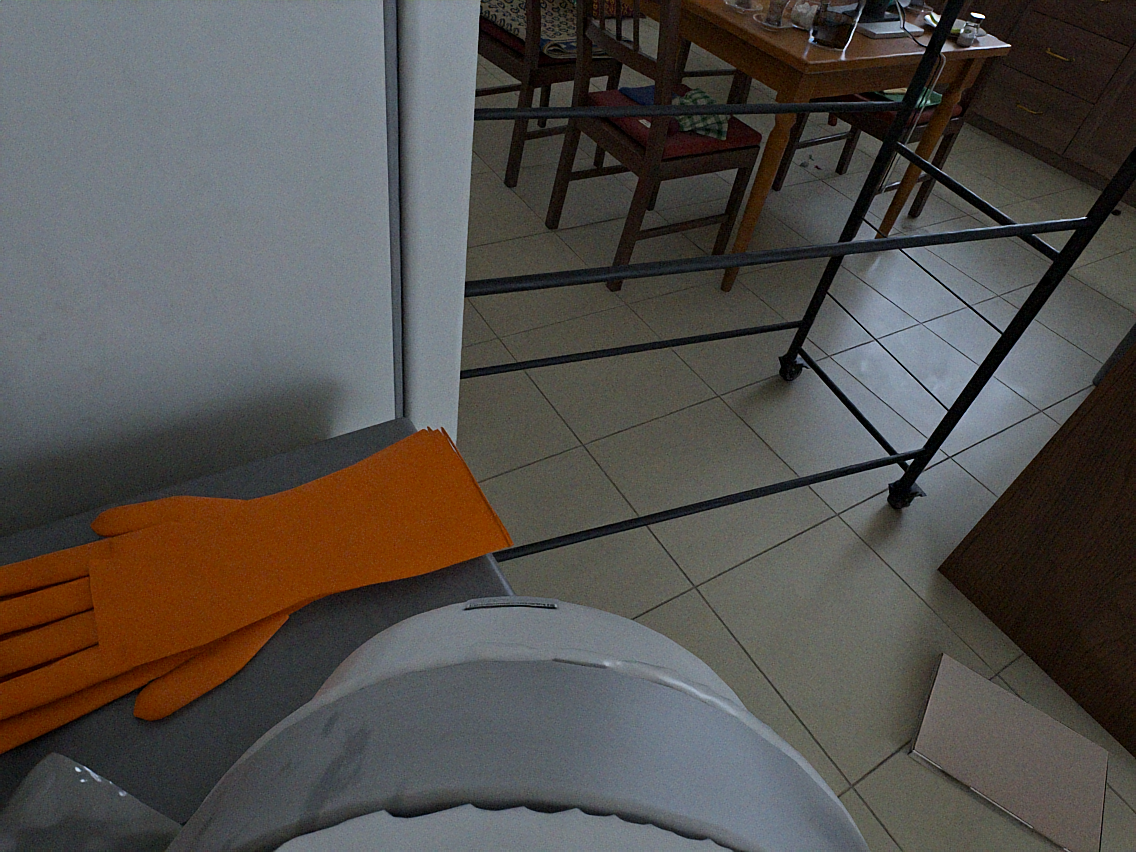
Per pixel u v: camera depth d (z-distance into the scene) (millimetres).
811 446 1917
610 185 2824
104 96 369
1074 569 1408
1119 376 1250
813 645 1489
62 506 516
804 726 1365
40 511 509
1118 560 1334
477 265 2302
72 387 462
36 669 372
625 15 4394
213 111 400
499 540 459
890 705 1418
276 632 411
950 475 1913
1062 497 1388
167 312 463
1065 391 2261
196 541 426
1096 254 2993
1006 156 3656
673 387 2009
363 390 597
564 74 2521
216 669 385
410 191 501
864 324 2372
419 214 515
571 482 1710
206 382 512
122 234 417
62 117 365
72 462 497
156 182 408
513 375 1951
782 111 1435
